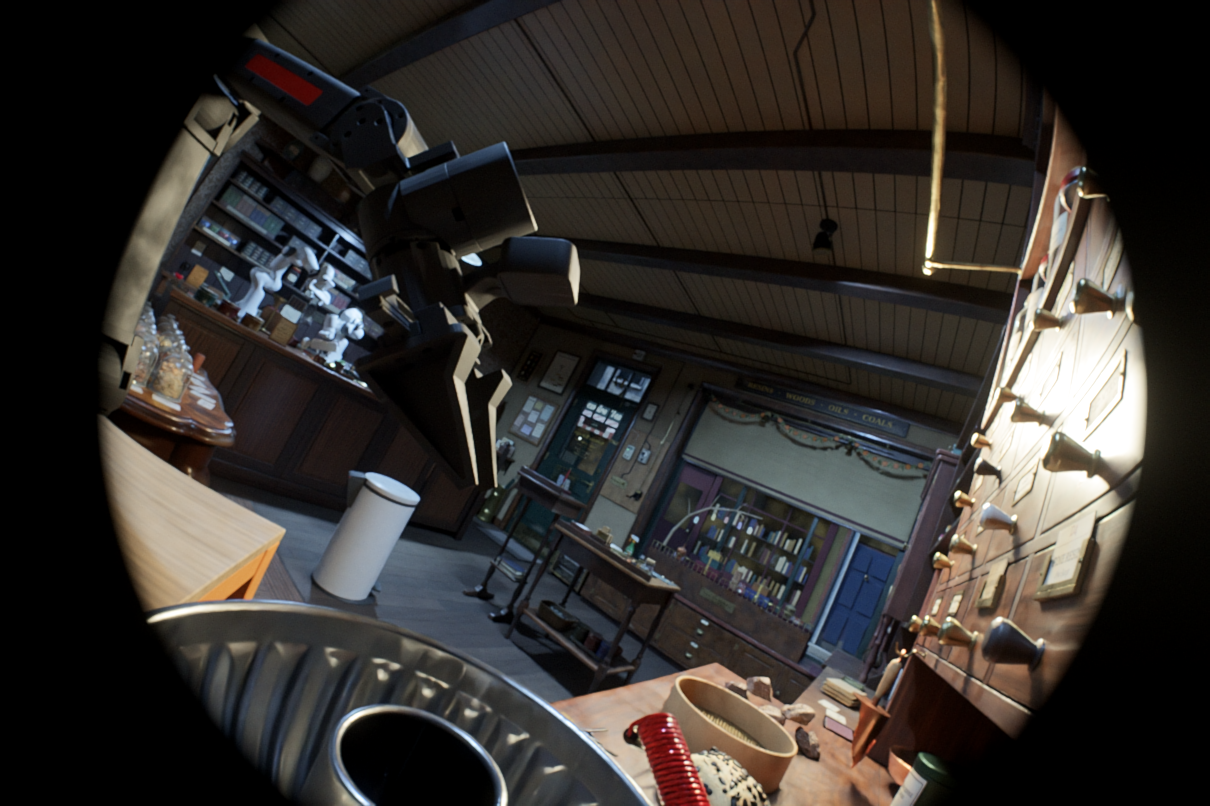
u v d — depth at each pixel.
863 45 1.495
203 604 0.149
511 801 0.203
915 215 2.095
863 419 4.184
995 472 0.552
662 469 4.959
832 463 4.329
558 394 6.152
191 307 2.235
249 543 0.433
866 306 2.966
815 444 4.483
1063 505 0.253
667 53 1.941
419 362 0.243
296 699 0.191
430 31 2.250
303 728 0.189
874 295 2.626
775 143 2.023
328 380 2.968
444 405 0.247
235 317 2.458
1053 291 0.467
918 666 0.722
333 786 0.105
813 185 2.263
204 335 2.339
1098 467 0.208
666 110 2.267
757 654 3.431
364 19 2.502
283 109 0.307
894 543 3.787
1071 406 0.302
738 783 0.353
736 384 4.959
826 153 1.901
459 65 2.609
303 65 0.316
